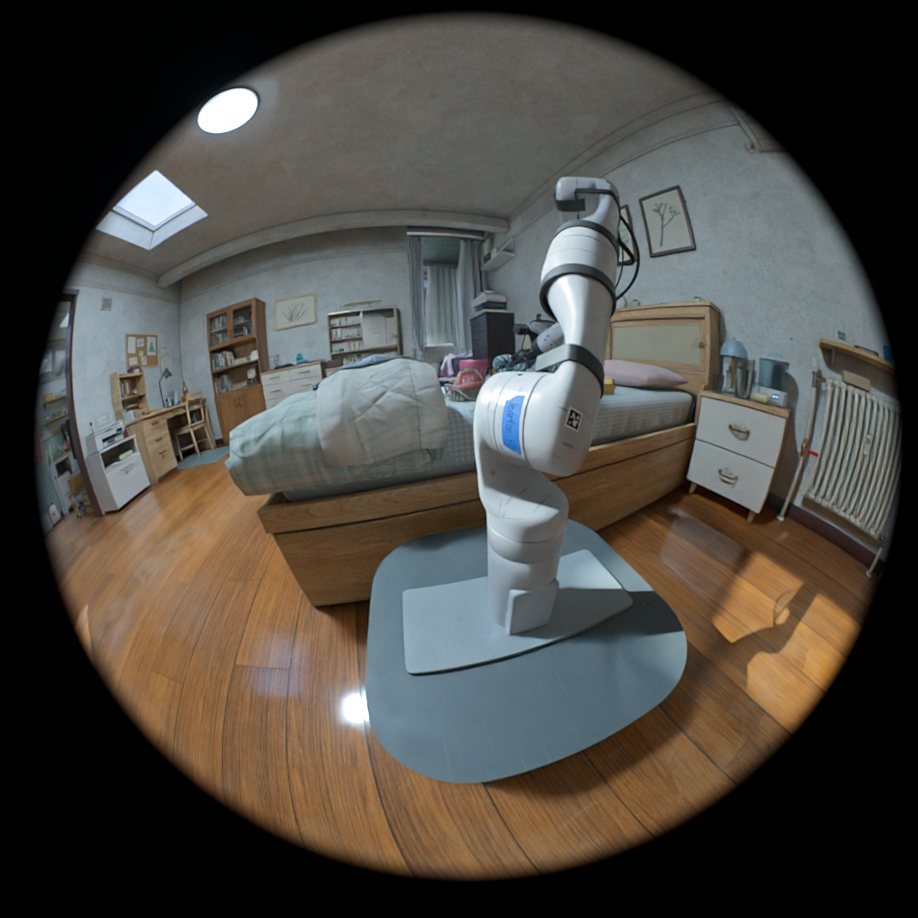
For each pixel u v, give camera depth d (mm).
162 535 724
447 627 304
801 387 490
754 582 426
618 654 230
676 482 1071
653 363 1311
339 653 472
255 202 1175
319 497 583
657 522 891
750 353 764
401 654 267
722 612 403
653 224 1024
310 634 510
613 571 378
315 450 471
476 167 1523
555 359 198
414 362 554
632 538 833
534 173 1569
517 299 2985
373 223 2235
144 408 1328
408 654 260
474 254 3337
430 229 3018
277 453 445
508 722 173
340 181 1414
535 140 1069
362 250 2716
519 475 265
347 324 2917
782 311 482
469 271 3406
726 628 349
